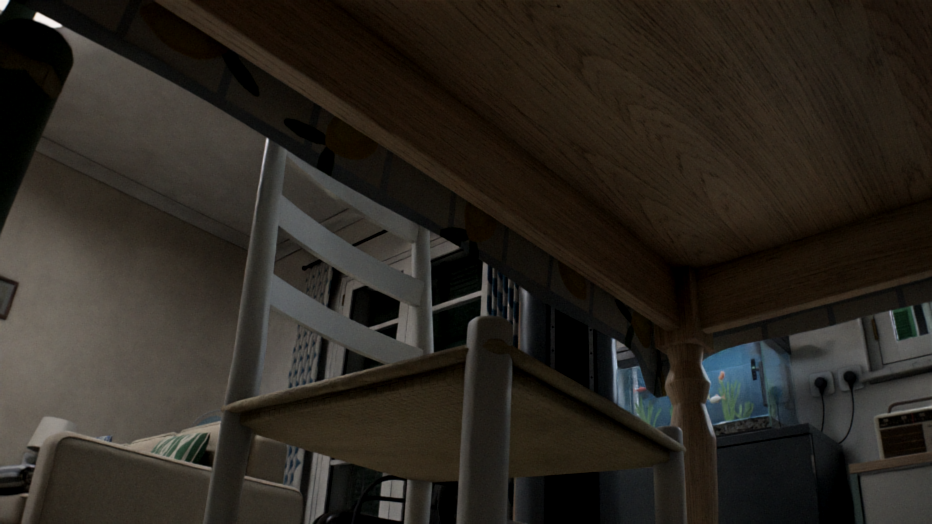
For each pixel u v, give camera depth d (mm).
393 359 1042
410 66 669
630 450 761
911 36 592
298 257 5082
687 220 903
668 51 640
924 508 1577
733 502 1945
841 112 694
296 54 557
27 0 492
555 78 683
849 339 2253
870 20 581
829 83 658
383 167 744
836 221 882
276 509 2176
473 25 627
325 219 4856
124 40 545
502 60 665
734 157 777
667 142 762
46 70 283
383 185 738
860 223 873
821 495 1817
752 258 966
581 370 1631
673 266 1018
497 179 728
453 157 681
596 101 710
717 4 584
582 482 1509
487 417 517
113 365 4150
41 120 285
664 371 1115
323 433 762
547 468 866
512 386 572
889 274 822
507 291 3342
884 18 577
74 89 3693
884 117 694
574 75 678
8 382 3639
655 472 818
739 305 953
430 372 589
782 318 999
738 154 772
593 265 833
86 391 3974
